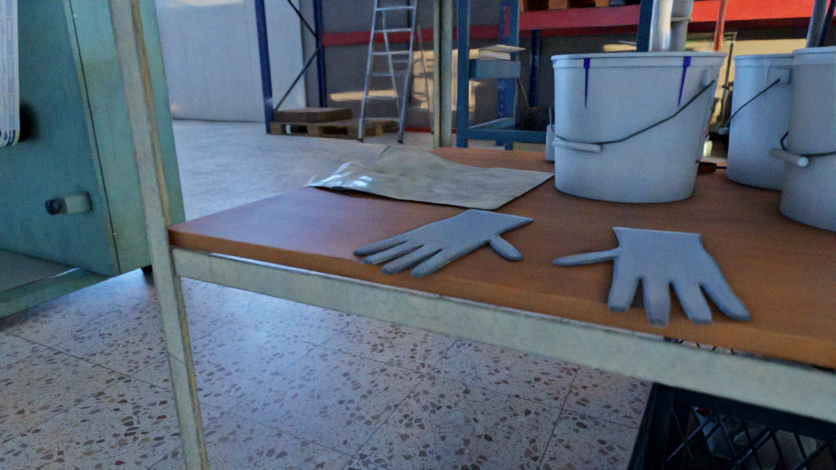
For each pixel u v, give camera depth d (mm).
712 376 387
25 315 1502
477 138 1627
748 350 378
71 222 1611
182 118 8294
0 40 1367
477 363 1231
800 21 4544
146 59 600
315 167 3881
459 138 1653
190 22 7702
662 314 390
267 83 5961
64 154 1535
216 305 1556
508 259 516
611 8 4231
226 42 7503
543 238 581
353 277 522
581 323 1423
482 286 460
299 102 7213
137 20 585
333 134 6046
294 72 7120
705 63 674
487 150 1255
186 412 692
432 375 1183
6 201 1748
